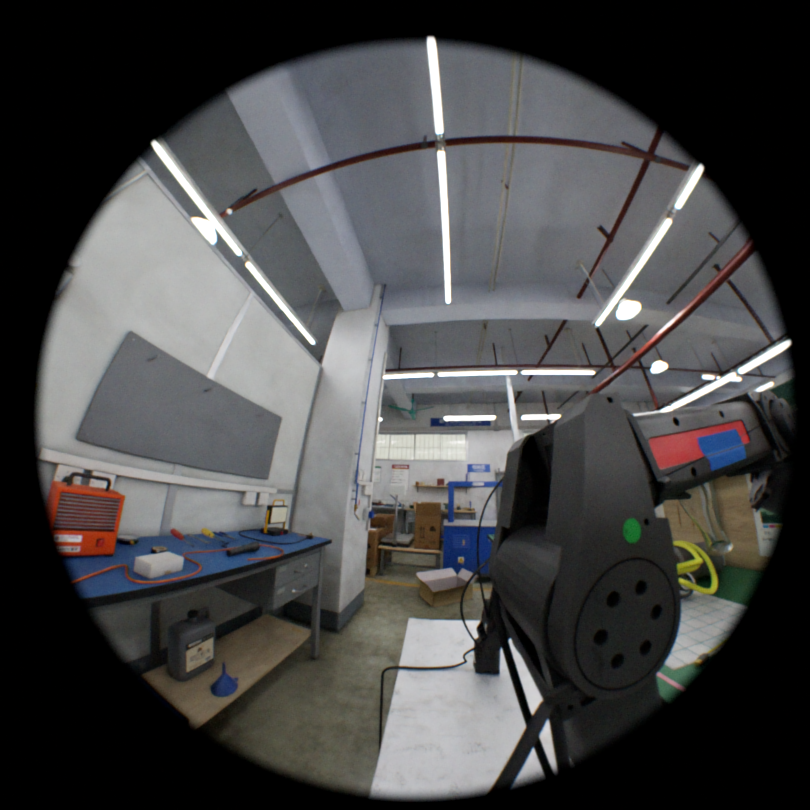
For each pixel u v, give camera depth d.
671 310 1.956
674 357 3.197
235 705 0.520
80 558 0.284
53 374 0.330
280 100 0.664
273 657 0.759
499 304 2.363
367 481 2.089
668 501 0.695
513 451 0.142
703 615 0.242
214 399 1.025
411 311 2.564
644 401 5.143
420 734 0.193
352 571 1.631
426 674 0.328
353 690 0.778
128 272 0.527
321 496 1.696
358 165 1.350
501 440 5.504
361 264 2.157
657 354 3.229
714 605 0.253
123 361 0.565
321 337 3.608
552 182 1.341
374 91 0.846
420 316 2.637
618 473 0.066
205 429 0.969
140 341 0.625
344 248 1.743
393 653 1.117
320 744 0.455
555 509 0.078
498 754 0.152
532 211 1.622
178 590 0.424
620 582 0.052
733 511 0.407
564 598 0.055
